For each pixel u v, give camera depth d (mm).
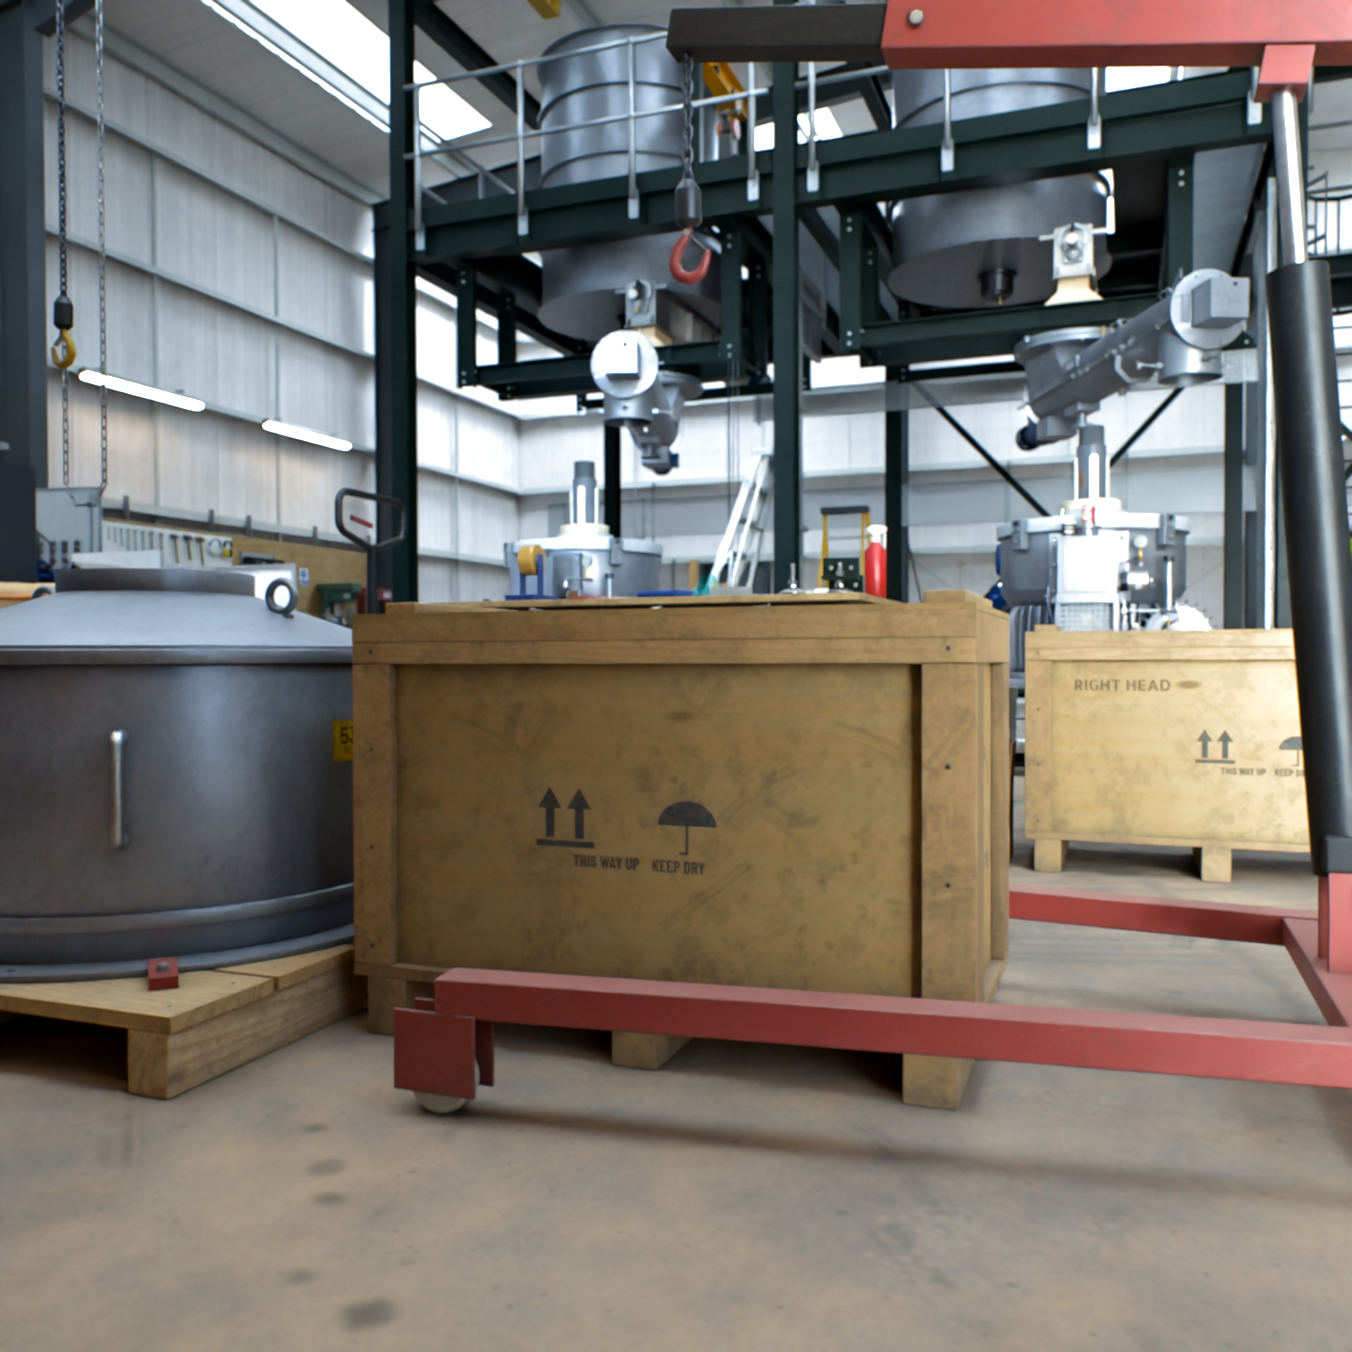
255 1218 1238
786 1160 1375
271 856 1928
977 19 1683
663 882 1686
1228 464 11149
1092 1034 1306
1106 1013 1346
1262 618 8022
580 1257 1154
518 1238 1192
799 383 9069
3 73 10656
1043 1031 1318
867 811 1578
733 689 1644
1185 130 7495
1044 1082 1625
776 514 8422
